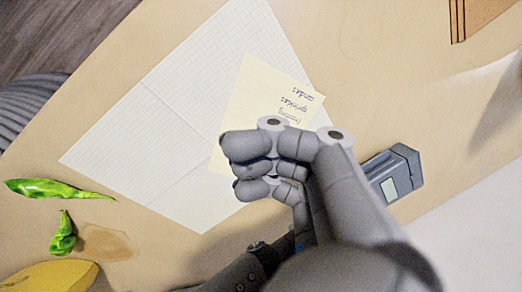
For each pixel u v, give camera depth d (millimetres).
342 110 210
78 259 238
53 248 195
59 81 694
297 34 158
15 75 729
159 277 304
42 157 161
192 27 138
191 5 131
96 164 176
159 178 201
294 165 124
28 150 155
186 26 137
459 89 233
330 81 188
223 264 325
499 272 279
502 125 298
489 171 373
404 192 269
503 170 377
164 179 203
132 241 244
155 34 135
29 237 203
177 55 145
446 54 201
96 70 138
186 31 139
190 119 175
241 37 149
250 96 175
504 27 199
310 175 124
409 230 404
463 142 296
